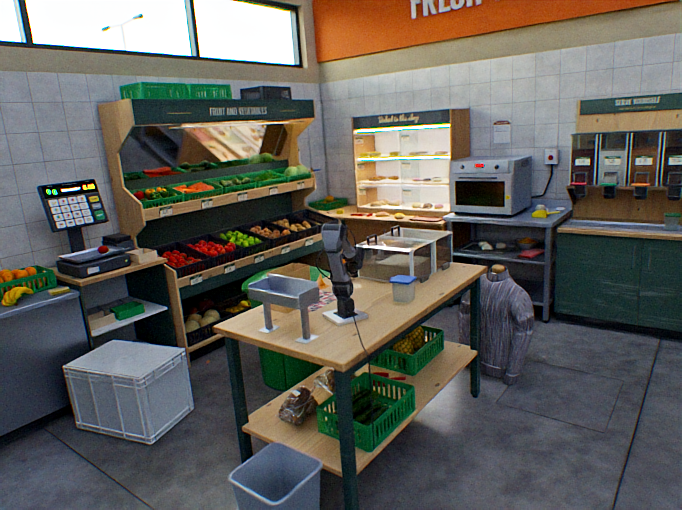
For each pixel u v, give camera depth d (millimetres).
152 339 3893
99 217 3431
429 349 2838
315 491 1886
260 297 2047
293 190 4924
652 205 3878
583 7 3839
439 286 2561
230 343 2241
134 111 3413
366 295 2502
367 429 2062
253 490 1963
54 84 3386
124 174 3798
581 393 2995
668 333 3619
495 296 3139
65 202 3281
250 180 4441
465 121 4563
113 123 3558
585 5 3828
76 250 3392
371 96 5226
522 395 3022
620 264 3648
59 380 3040
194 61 4260
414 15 4673
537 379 3193
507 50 4288
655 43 3638
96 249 3456
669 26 3563
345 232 2102
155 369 2804
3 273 3107
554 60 4081
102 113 3619
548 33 4060
